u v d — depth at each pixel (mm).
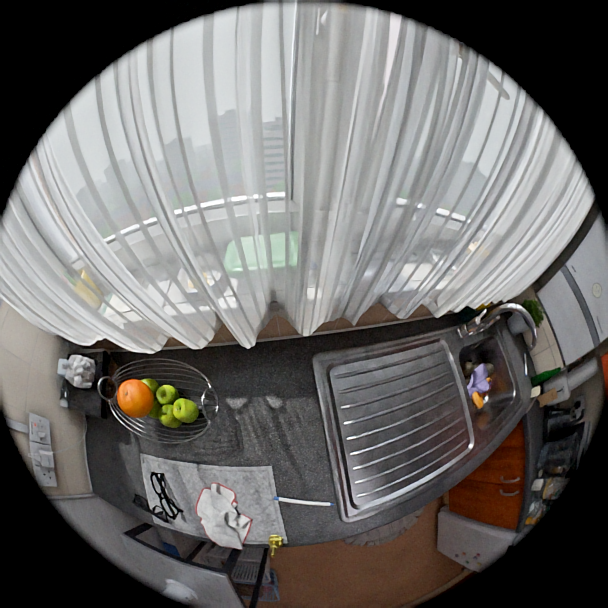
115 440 264
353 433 370
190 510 212
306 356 465
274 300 311
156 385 350
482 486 380
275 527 220
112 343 375
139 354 426
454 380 433
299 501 263
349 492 282
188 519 193
